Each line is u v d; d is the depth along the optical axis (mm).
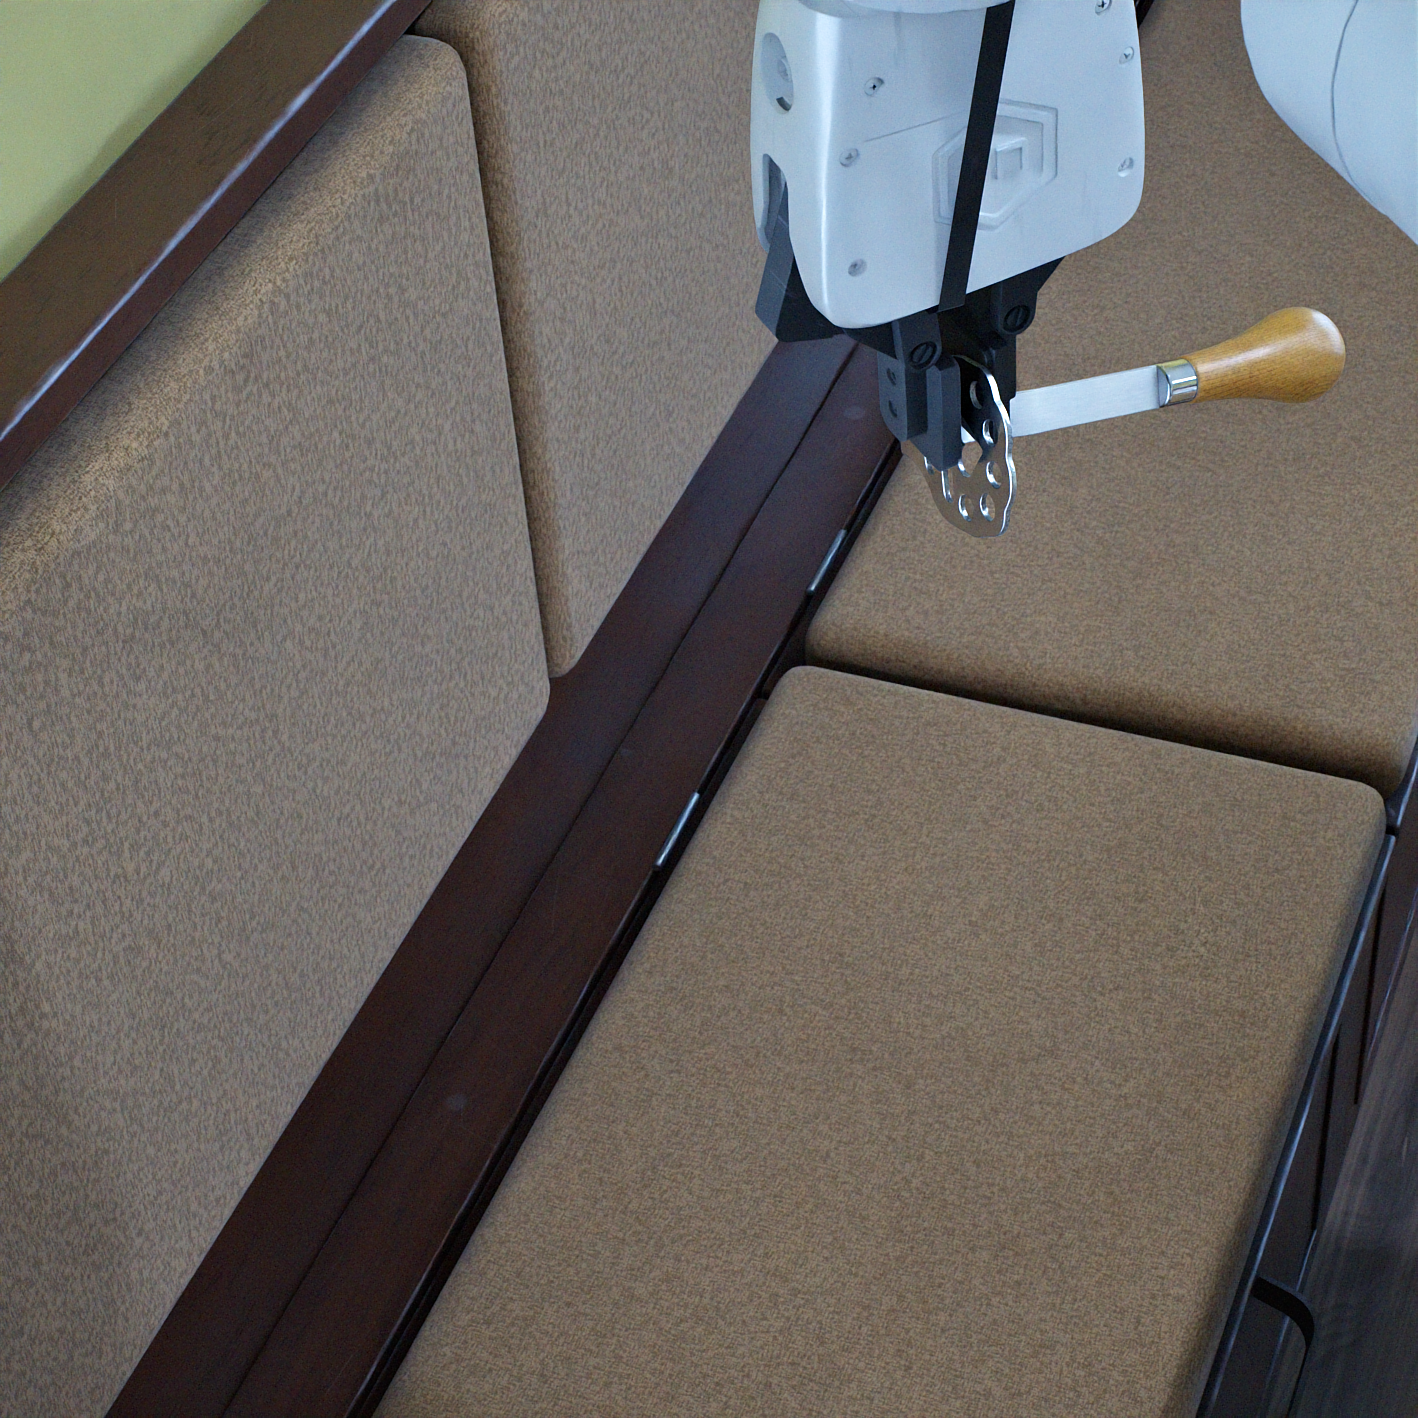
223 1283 1400
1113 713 1694
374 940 1368
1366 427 1848
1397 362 1894
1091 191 818
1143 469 1832
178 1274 1251
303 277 1169
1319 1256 1958
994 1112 1473
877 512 1822
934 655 1725
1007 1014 1518
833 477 1921
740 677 1788
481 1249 1433
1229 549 1772
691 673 1793
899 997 1531
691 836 1693
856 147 771
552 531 1470
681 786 1723
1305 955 1536
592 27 1381
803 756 1665
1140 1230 1415
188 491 1119
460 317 1313
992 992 1530
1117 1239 1412
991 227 809
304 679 1244
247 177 1136
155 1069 1193
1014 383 881
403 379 1272
